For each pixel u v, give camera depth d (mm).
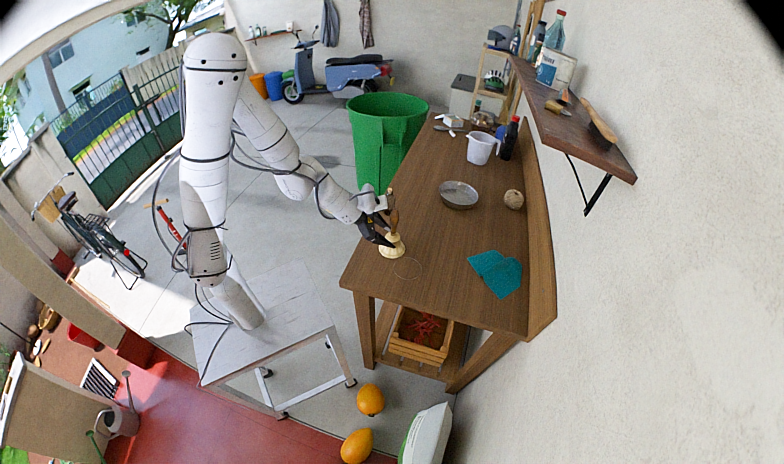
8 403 433
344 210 619
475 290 760
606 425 299
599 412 327
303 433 1333
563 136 347
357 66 2749
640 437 222
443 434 925
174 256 443
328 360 1542
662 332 237
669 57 153
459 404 1314
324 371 1509
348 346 1586
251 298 700
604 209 432
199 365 712
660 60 178
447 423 950
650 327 263
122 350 1240
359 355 1560
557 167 725
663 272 251
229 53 221
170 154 3025
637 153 311
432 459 843
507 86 1947
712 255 159
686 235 206
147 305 1708
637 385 262
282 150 430
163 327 1618
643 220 304
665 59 164
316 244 1980
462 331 1398
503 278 782
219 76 239
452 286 766
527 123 1162
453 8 2146
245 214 2176
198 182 353
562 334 530
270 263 1892
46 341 1433
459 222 900
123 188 2475
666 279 243
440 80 3167
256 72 3592
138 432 1235
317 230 2054
